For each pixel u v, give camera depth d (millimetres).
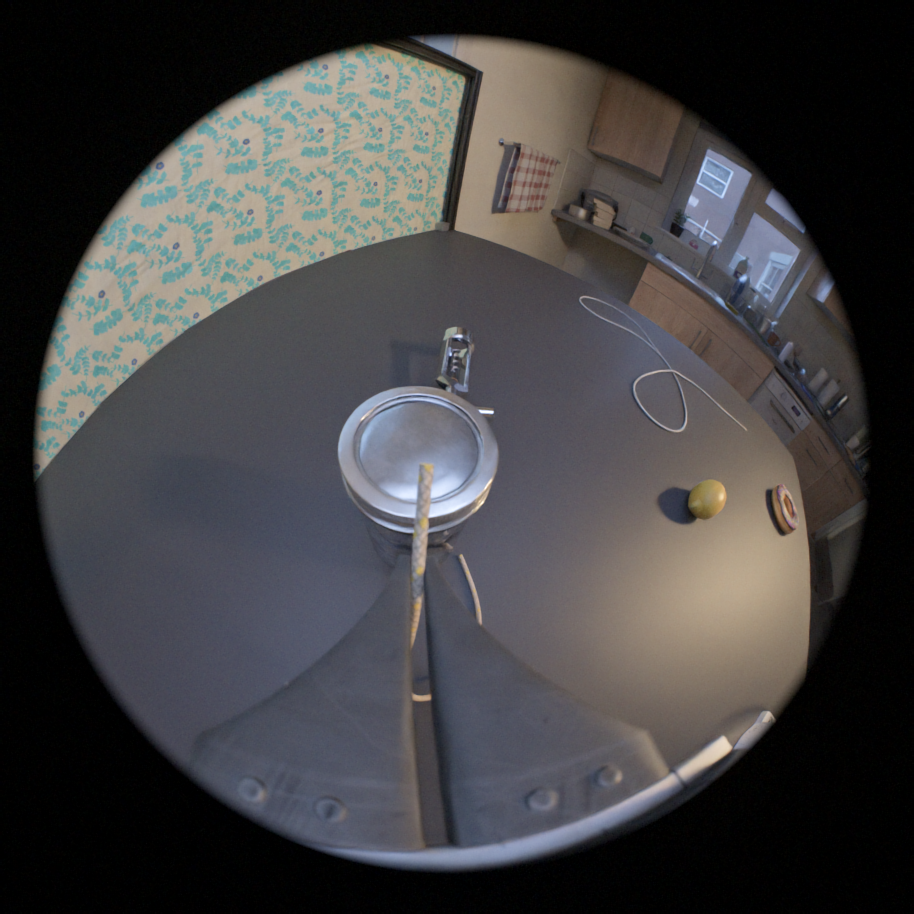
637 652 197
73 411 194
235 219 312
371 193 500
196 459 244
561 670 189
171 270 269
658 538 268
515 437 316
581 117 740
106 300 181
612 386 400
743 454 384
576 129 812
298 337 370
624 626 212
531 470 295
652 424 369
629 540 263
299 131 252
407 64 220
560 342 442
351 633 56
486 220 990
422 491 79
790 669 144
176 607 159
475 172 735
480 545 246
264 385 313
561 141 843
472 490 121
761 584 236
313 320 397
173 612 155
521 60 327
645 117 601
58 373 144
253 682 147
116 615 123
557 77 440
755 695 138
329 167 371
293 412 296
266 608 186
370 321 406
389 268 528
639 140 755
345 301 435
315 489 252
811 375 944
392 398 143
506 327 441
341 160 376
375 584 215
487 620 210
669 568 248
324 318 402
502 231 1128
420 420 141
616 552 255
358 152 382
